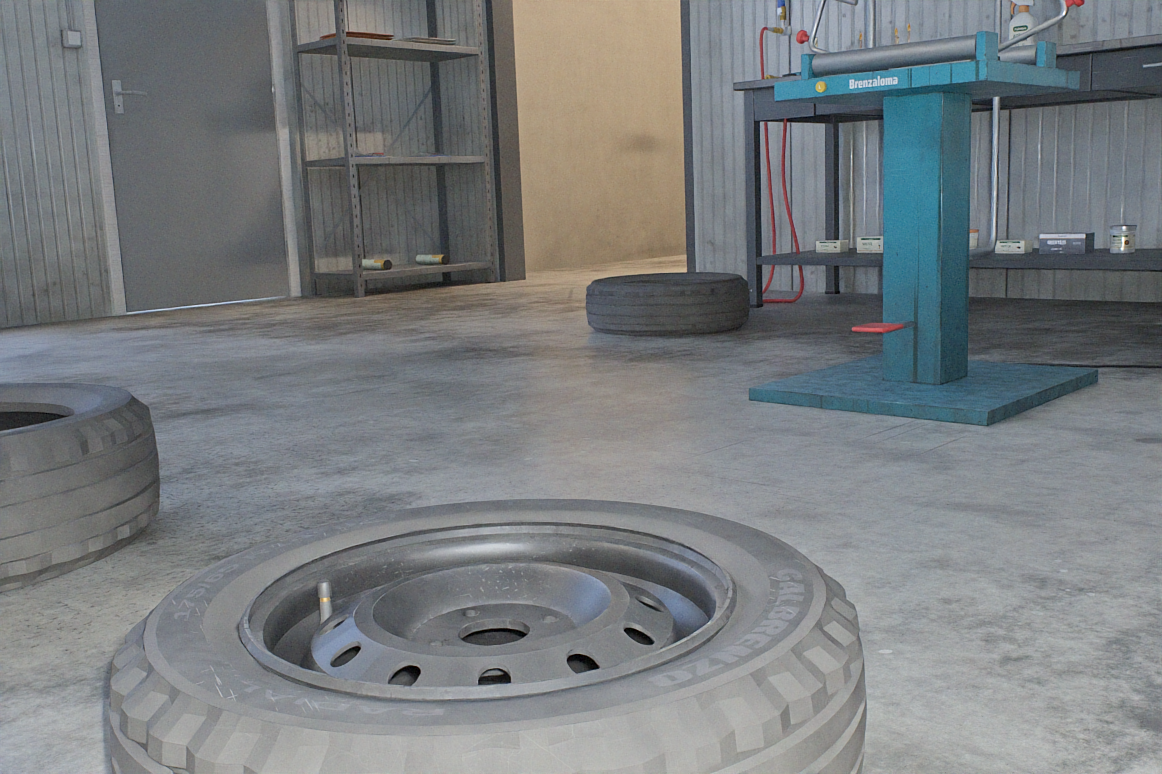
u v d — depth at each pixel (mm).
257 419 2645
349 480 2028
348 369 3381
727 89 5397
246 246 5932
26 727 1101
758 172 4569
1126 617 1262
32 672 1233
